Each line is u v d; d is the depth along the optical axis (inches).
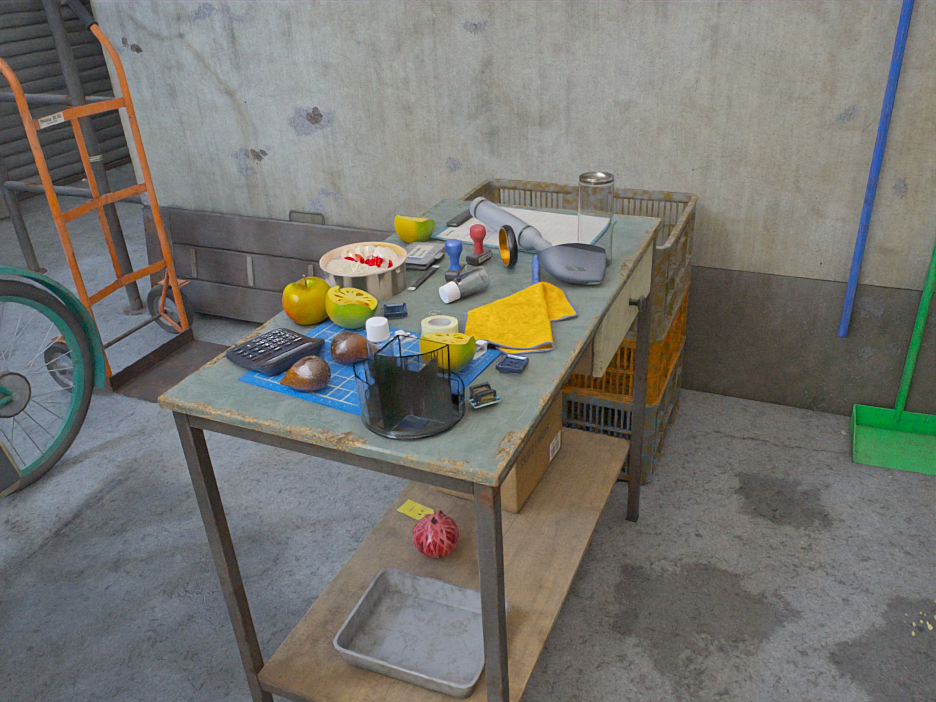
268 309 114.06
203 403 40.68
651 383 74.97
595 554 72.36
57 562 74.93
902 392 84.46
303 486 83.43
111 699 60.99
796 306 86.42
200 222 114.51
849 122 76.02
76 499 83.37
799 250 83.52
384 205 102.40
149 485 84.90
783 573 69.15
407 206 101.03
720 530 74.36
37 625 68.06
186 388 42.13
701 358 93.99
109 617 68.46
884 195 77.72
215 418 40.19
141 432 94.22
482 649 52.37
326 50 95.46
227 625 67.01
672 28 78.59
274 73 99.97
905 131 74.45
